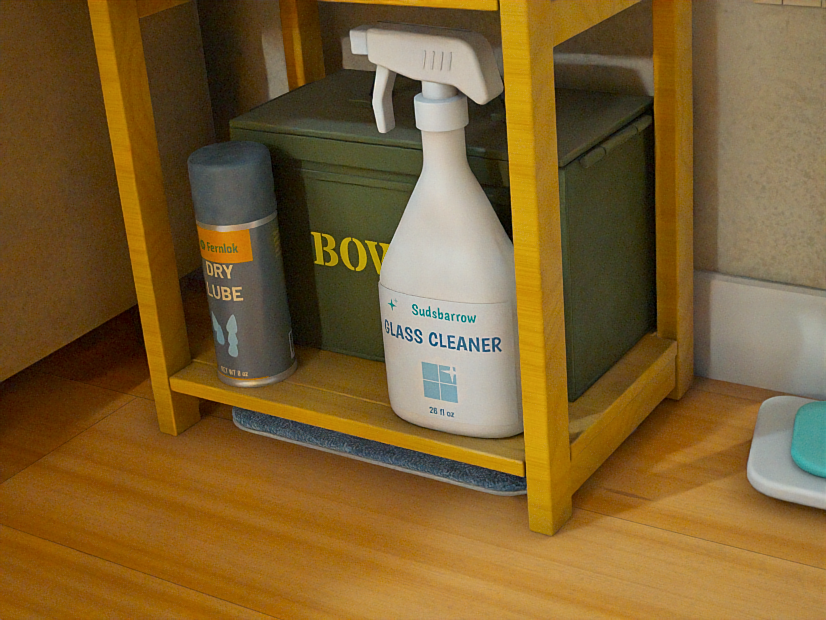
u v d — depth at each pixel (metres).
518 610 0.884
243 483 1.049
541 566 0.925
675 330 1.086
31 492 1.060
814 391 1.094
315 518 0.998
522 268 0.883
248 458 1.082
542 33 0.833
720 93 1.055
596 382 1.035
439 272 0.936
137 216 1.048
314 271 1.091
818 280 1.070
